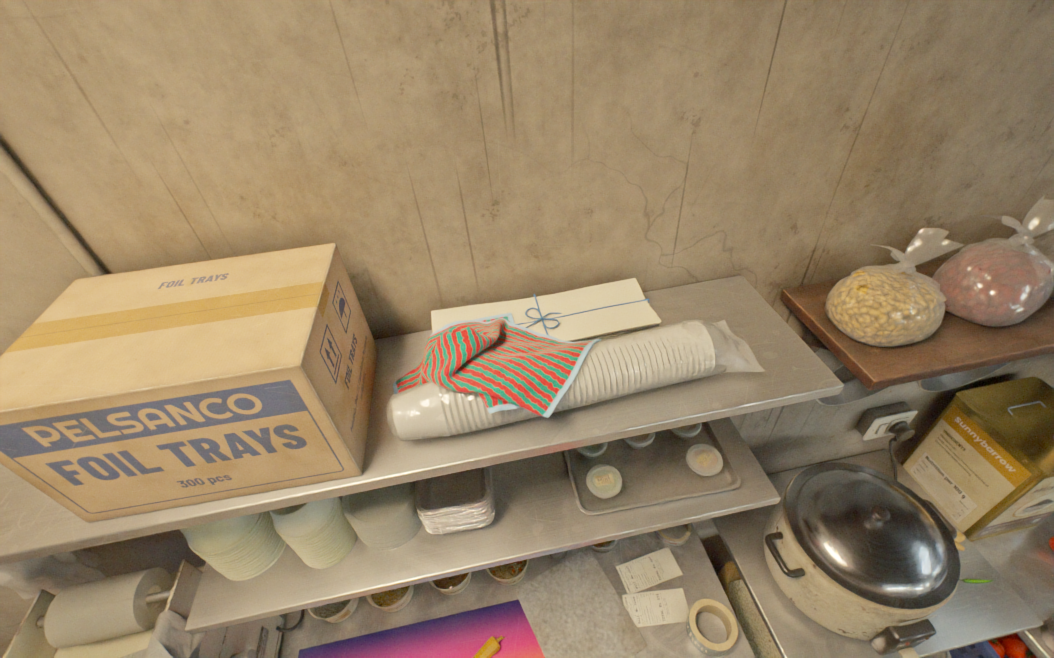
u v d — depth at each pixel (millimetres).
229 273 587
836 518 1002
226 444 513
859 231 824
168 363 470
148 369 465
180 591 840
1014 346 731
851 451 1369
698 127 647
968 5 607
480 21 522
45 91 492
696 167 686
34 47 468
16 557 552
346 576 792
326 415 507
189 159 558
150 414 468
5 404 444
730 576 1460
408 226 663
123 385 451
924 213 824
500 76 561
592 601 1159
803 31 591
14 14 450
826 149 706
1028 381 1210
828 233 814
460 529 793
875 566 933
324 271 574
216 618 758
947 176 781
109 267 623
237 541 744
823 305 833
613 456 923
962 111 707
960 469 1220
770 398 630
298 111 546
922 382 1117
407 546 822
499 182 646
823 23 589
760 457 1291
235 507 569
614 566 1220
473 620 1151
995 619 1057
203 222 608
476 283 747
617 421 621
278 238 640
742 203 741
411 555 810
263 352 471
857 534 972
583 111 605
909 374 707
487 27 527
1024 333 749
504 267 737
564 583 1195
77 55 478
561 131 616
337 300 594
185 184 575
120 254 615
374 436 632
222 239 627
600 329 687
